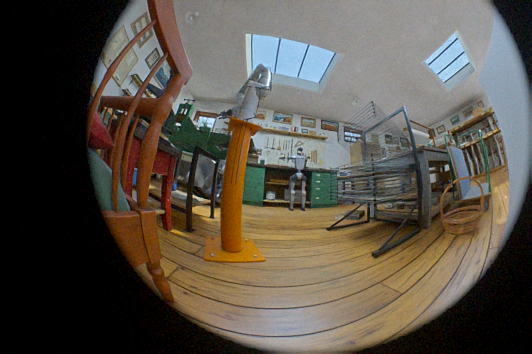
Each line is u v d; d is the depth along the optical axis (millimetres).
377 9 1240
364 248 672
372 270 386
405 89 2800
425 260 290
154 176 1510
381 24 1466
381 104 3527
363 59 2209
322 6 1339
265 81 1094
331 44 1980
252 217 1428
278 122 3922
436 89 2513
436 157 1030
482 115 1821
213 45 1764
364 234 953
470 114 2520
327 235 1020
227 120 3449
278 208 2341
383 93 3076
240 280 274
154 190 530
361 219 1512
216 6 1072
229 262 384
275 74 3039
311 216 1839
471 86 1859
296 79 3172
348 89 3076
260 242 753
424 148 917
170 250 212
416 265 289
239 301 142
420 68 2080
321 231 1140
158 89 450
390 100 3308
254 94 951
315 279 371
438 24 1024
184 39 1391
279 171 3329
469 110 2564
